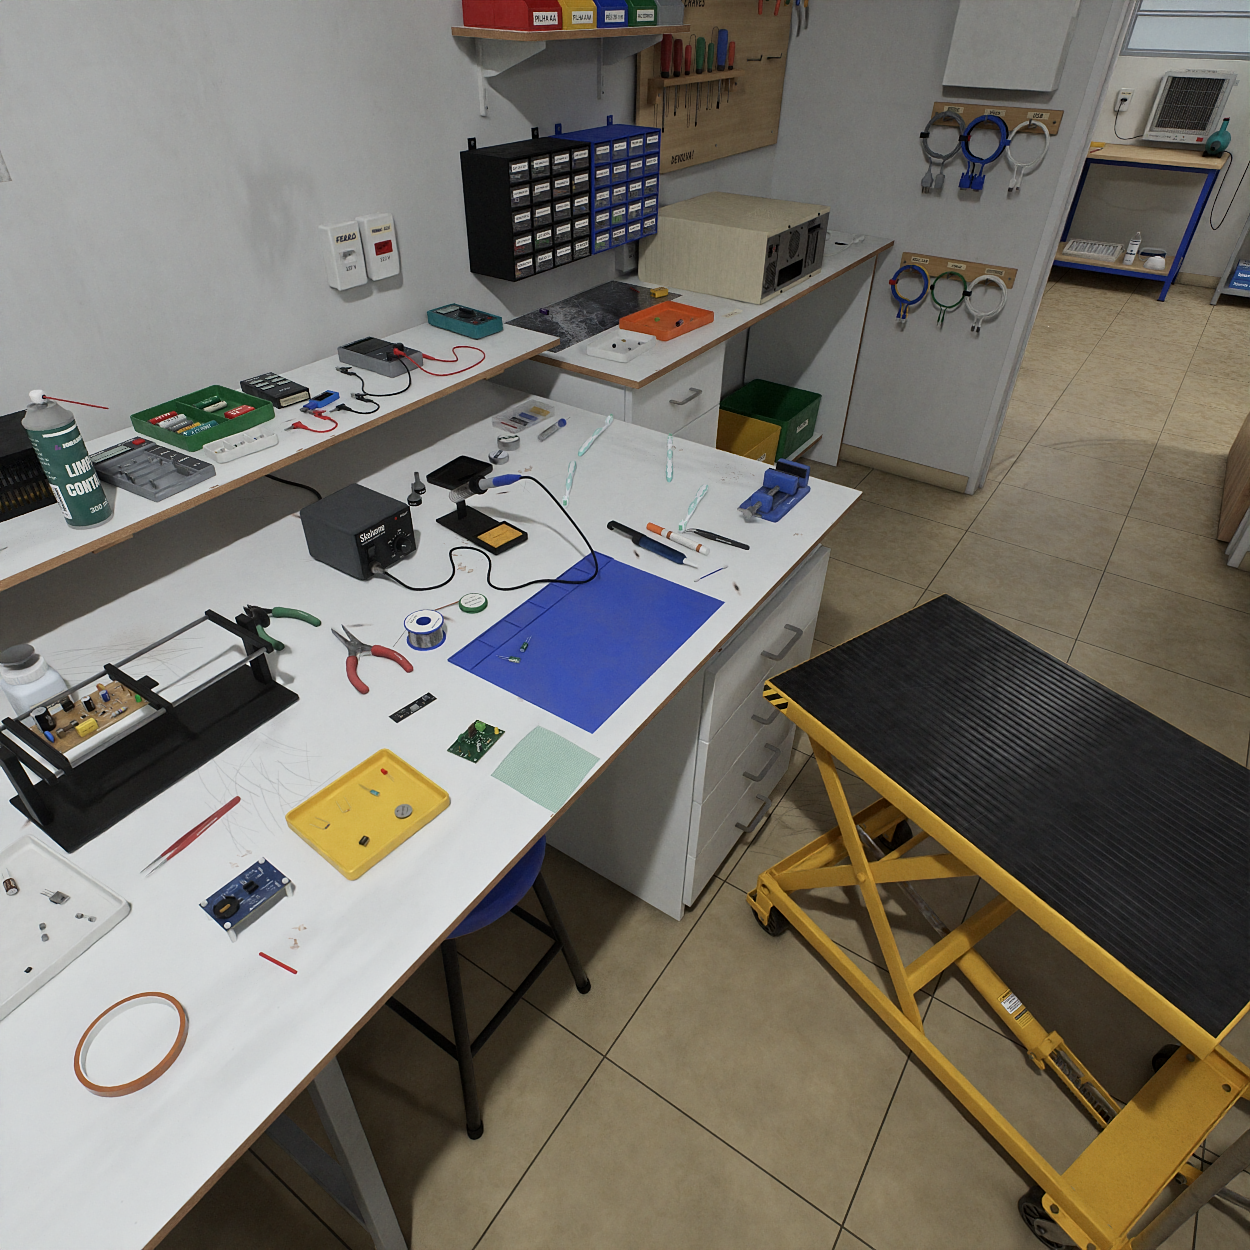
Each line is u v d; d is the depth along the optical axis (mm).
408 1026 1554
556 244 2004
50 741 901
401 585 1322
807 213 2362
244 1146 693
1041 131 2542
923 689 1363
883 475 3346
